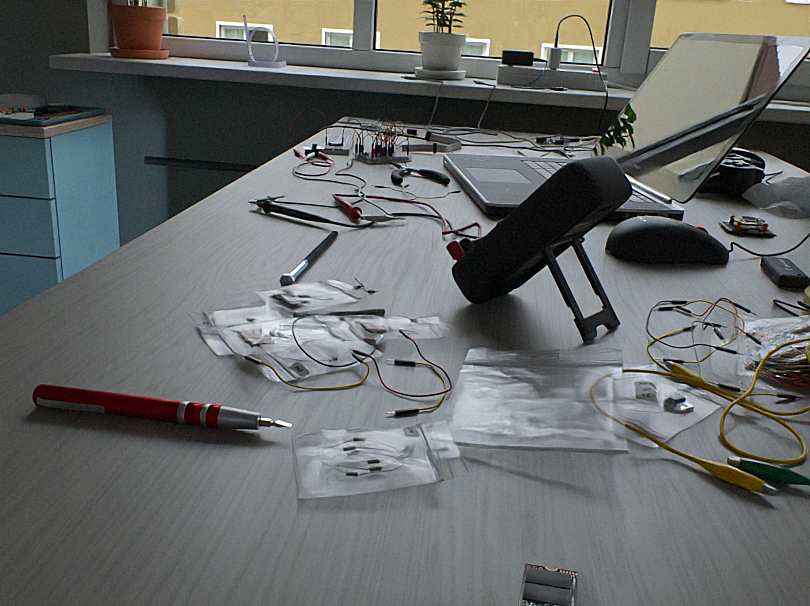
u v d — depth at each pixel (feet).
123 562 1.049
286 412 1.473
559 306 2.141
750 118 3.085
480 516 1.199
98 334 1.764
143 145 6.703
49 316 1.846
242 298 2.044
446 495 1.246
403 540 1.131
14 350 1.656
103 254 6.154
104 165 6.032
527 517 1.204
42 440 1.326
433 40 6.083
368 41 6.611
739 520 1.232
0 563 1.032
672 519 1.223
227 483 1.240
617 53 6.427
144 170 6.776
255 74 5.915
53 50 6.518
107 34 6.744
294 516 1.169
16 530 1.098
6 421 1.378
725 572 1.109
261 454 1.328
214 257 2.367
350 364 1.676
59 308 1.897
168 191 6.816
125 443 1.334
